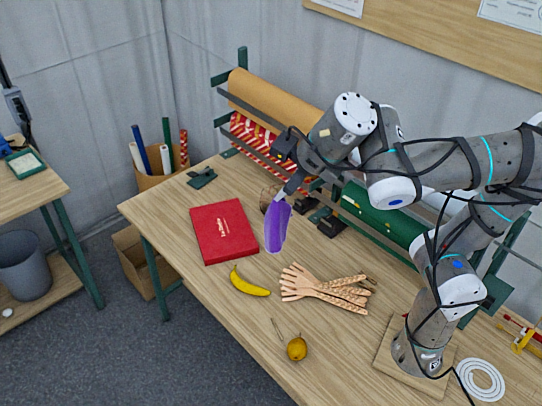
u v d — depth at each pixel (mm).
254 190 1953
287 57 1947
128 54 2501
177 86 2820
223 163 2094
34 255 2269
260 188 1963
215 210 1811
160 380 2202
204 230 1727
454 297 1047
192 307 2516
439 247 1028
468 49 1320
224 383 2193
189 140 3043
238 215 1790
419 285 1581
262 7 1916
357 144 912
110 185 2878
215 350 2323
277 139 1054
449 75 1419
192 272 1616
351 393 1294
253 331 1440
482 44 1283
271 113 1711
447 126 1510
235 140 1950
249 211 1854
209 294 1545
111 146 2732
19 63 2131
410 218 1476
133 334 2388
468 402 1278
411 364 1309
